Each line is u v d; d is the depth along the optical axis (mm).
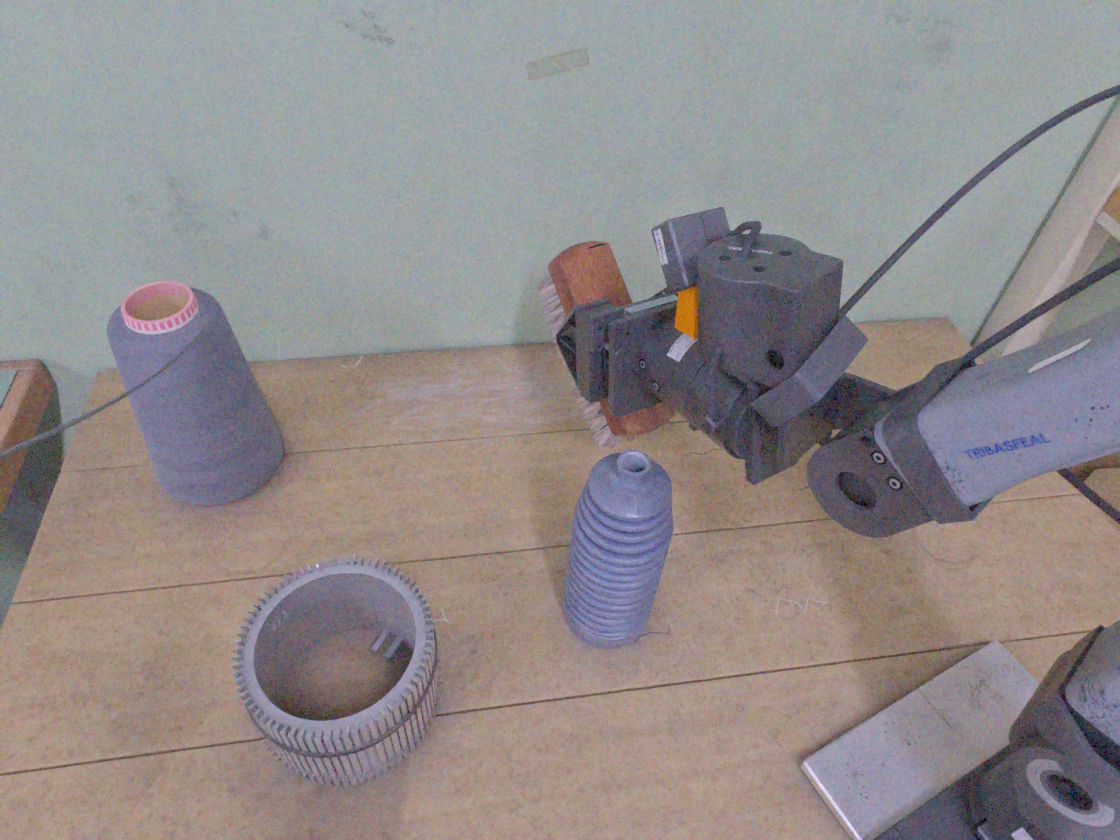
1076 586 603
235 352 549
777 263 402
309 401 696
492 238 678
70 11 503
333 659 529
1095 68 649
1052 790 382
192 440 551
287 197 620
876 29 595
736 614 569
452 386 719
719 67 597
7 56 517
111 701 502
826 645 556
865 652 554
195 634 537
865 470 389
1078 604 591
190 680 514
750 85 612
